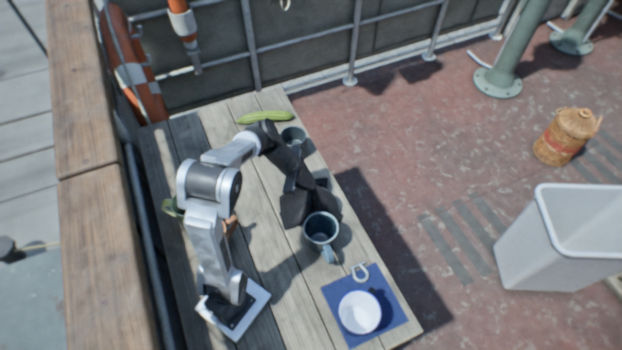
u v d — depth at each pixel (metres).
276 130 0.849
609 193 1.456
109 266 0.607
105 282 0.592
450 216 1.924
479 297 1.689
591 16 2.516
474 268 1.766
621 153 2.162
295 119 1.254
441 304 1.671
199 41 1.862
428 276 1.744
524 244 1.531
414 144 2.199
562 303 1.674
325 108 2.367
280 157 0.861
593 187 1.434
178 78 1.969
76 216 0.659
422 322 1.626
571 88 2.476
